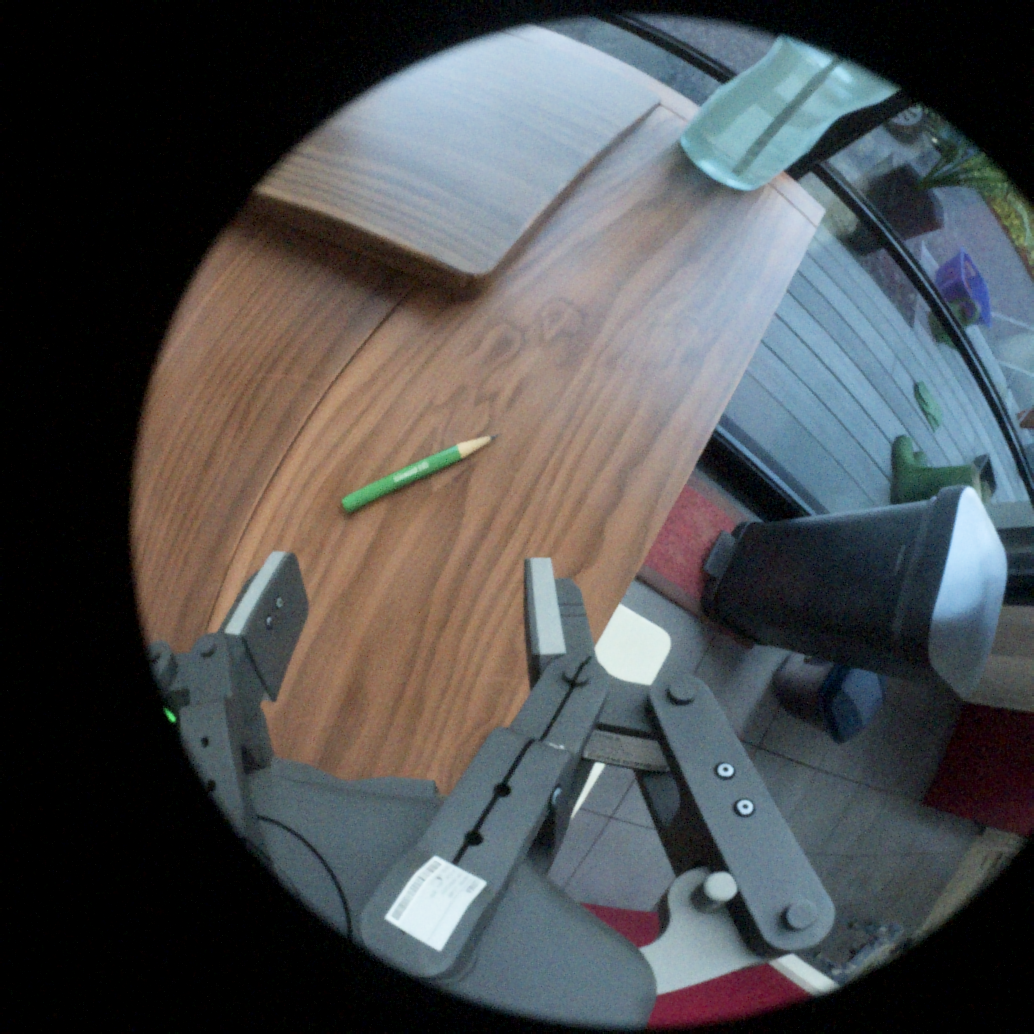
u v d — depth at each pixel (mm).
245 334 149
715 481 1174
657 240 251
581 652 94
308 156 134
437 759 185
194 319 131
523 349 214
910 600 581
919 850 1738
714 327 263
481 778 54
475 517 202
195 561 137
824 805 1333
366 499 175
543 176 195
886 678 1099
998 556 605
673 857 68
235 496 150
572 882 944
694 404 254
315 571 168
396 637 183
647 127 256
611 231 238
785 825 56
